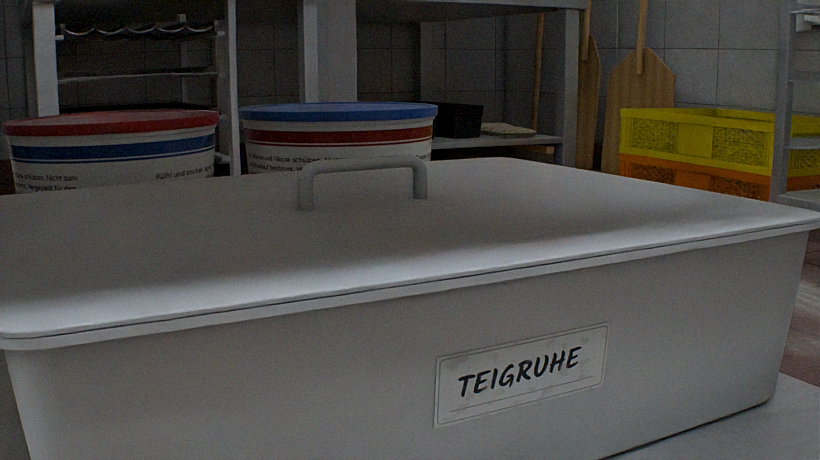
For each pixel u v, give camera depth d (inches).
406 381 12.63
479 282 12.48
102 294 11.02
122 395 10.46
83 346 10.03
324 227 15.55
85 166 25.56
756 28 94.07
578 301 13.93
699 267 15.28
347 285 11.49
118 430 10.55
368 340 12.08
